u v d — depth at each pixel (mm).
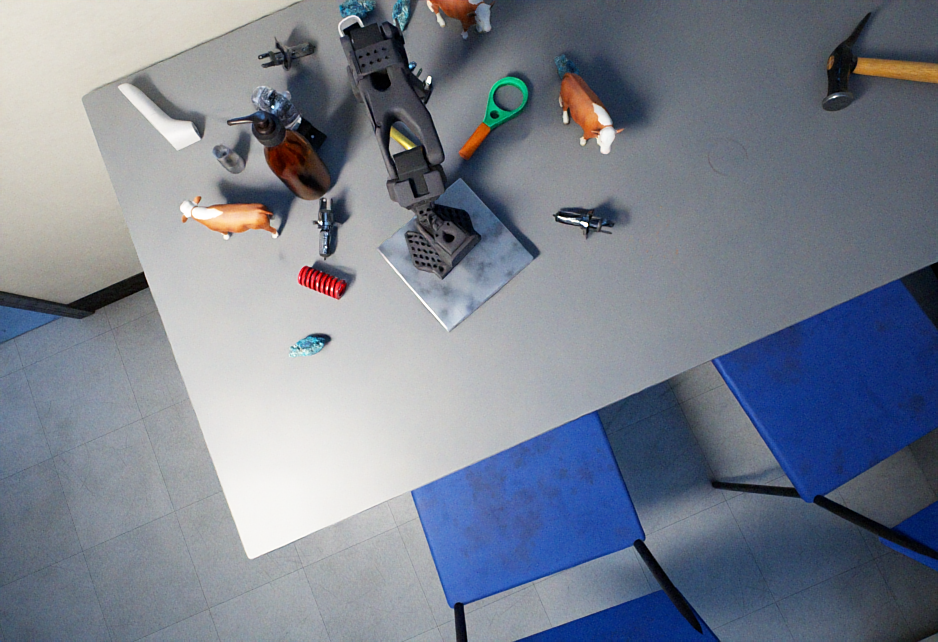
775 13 743
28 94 762
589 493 950
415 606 1380
